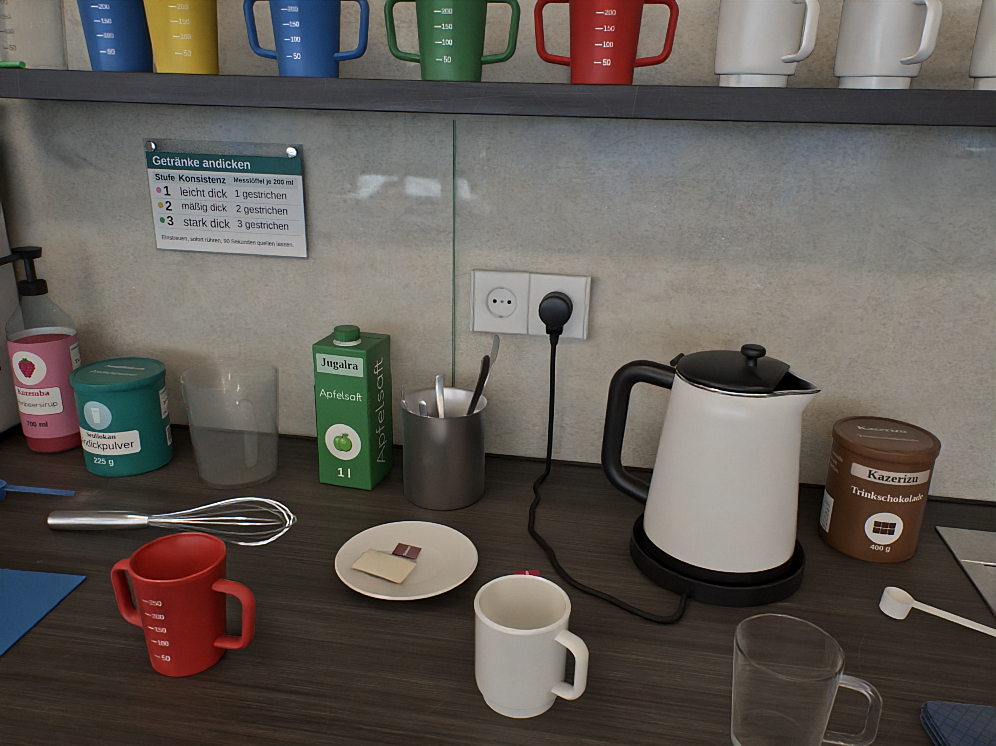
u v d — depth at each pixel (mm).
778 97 675
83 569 821
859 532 864
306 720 631
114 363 1049
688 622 760
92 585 795
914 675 699
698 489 778
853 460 852
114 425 991
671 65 910
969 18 849
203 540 704
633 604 784
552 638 614
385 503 965
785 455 769
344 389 958
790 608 785
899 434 873
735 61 734
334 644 718
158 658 670
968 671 707
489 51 938
